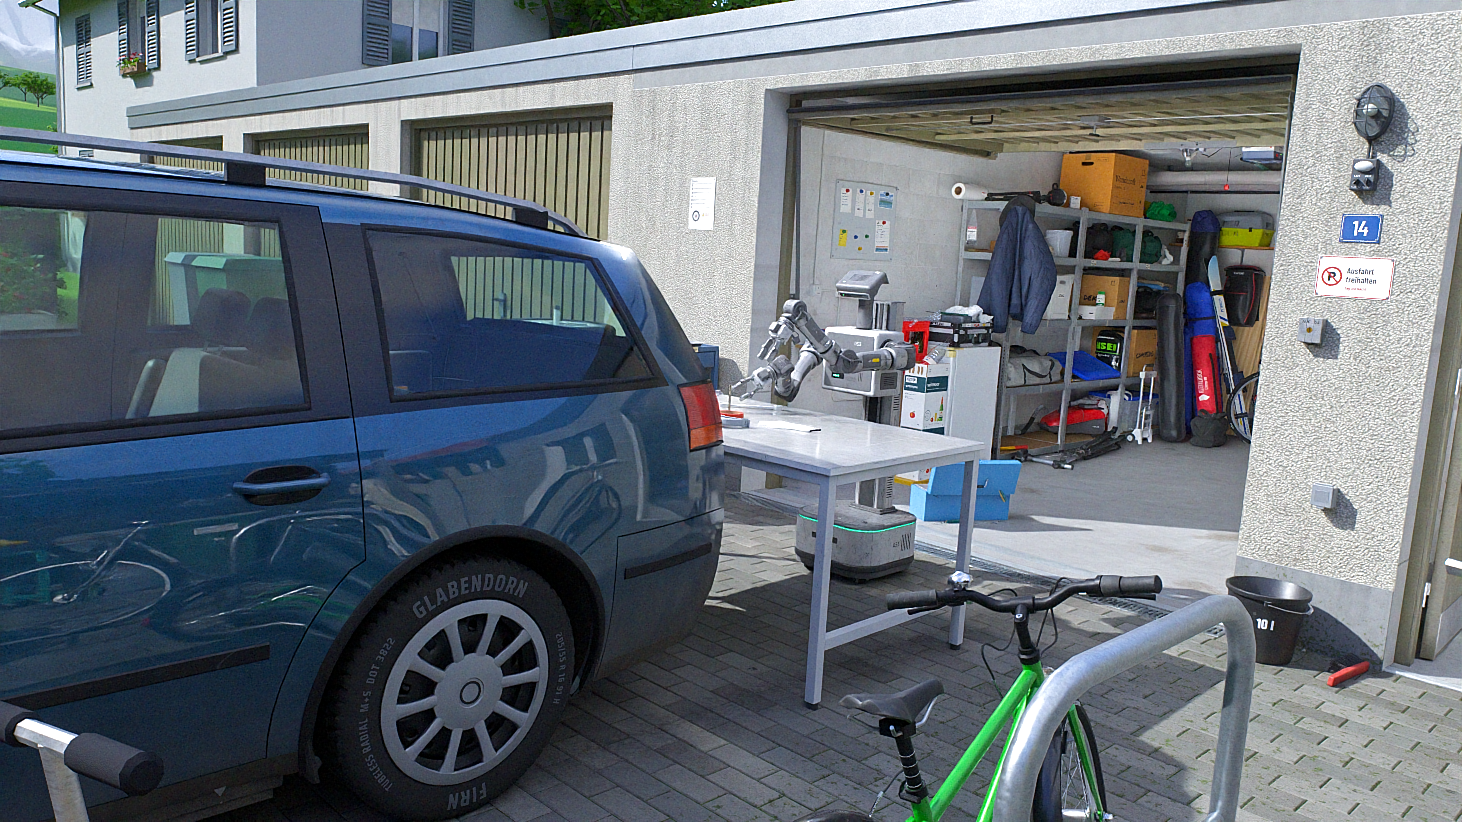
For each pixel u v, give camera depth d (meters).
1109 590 2.024
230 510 2.090
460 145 8.375
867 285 4.496
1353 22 3.883
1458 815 2.897
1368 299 3.902
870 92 5.665
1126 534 5.775
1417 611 3.974
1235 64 4.369
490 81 7.770
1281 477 4.148
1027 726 1.474
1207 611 1.828
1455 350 3.842
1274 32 4.072
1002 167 7.956
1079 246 8.006
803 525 4.727
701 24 6.194
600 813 2.646
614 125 6.849
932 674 3.668
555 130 7.498
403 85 8.650
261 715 2.202
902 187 7.166
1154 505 6.540
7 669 1.847
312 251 2.299
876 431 3.929
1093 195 8.228
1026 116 5.499
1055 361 7.945
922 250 7.421
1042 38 4.741
